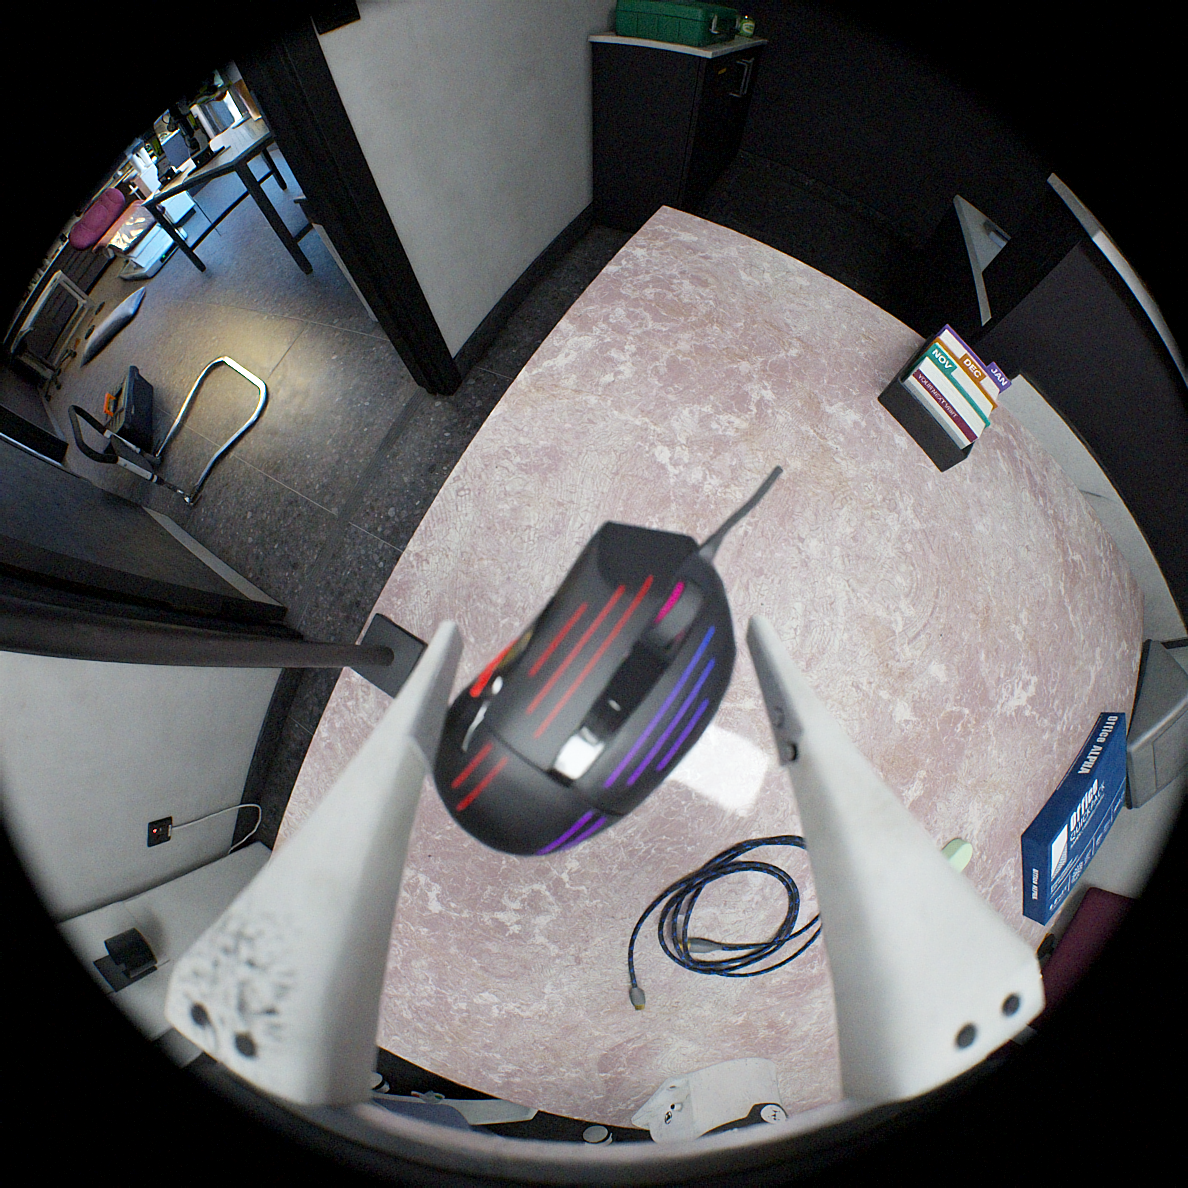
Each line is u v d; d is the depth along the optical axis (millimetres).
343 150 394
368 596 1127
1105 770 281
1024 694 369
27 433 884
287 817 360
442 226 759
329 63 216
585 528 406
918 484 413
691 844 358
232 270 1423
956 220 547
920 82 460
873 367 439
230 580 991
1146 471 315
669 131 836
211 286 1414
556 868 355
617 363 435
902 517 406
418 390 1226
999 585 393
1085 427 407
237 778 899
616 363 435
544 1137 744
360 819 59
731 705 379
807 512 407
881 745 368
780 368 435
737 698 380
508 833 93
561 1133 754
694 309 449
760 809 362
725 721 376
